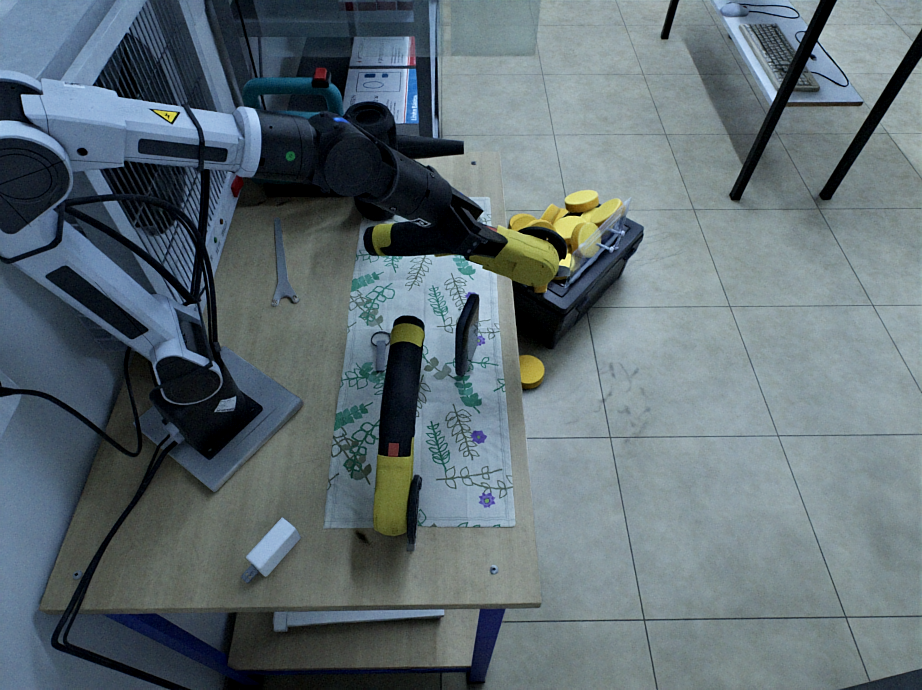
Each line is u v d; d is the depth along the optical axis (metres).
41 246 0.477
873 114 1.913
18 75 0.443
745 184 2.119
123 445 0.754
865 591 1.369
